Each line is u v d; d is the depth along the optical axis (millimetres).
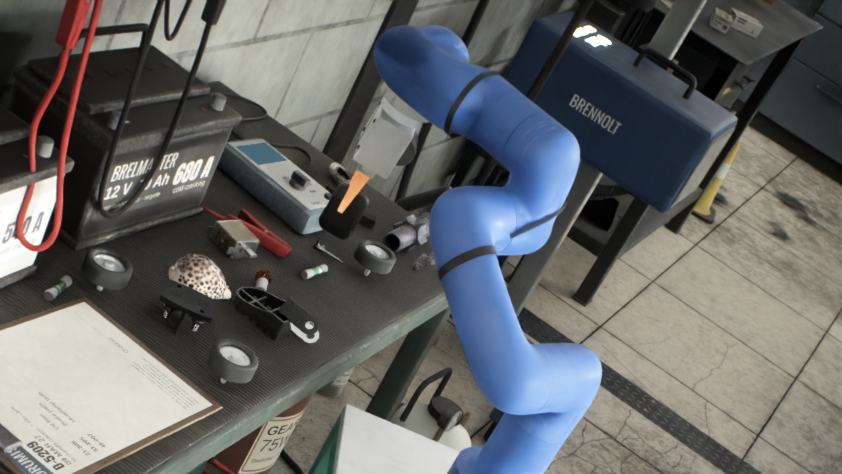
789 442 4438
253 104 2396
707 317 4942
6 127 1585
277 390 1749
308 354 1848
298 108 2838
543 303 4427
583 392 1631
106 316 1701
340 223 1896
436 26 1744
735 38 4244
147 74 1862
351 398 3494
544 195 1639
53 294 1674
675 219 5449
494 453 1706
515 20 3691
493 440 1711
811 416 4674
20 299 1657
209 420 1637
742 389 4595
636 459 3904
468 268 1581
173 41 2243
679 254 5305
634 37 3888
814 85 6940
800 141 7120
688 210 5414
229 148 2131
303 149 2334
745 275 5448
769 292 5419
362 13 2812
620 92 3200
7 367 1539
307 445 3252
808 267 5862
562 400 1611
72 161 1619
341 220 1894
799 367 4961
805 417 4645
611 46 3329
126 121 1755
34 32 1909
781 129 7141
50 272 1729
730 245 5641
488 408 3758
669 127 3178
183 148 1855
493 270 1575
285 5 2500
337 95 2971
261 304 1894
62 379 1566
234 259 1956
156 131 1772
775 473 4223
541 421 1663
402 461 1833
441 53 1668
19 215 1586
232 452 2858
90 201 1756
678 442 4098
